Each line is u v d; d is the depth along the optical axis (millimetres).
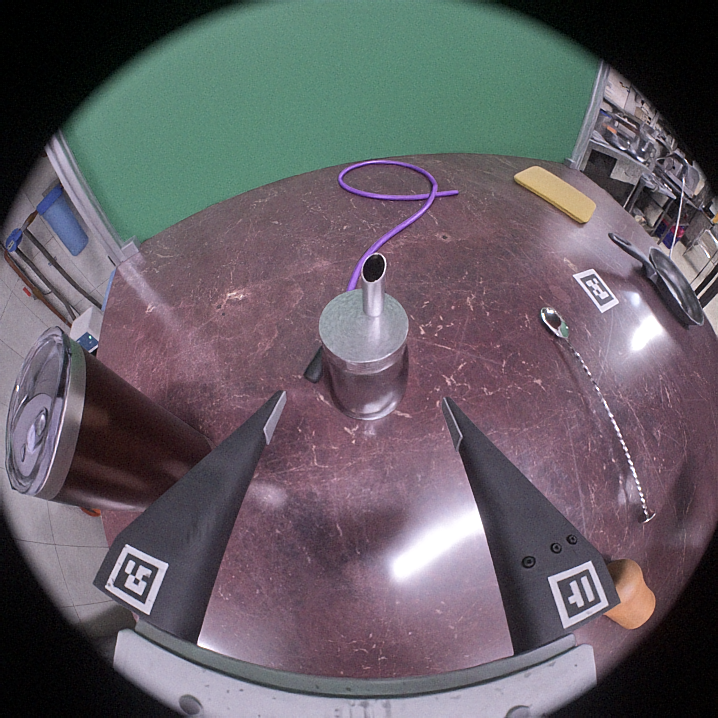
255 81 230
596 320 278
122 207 294
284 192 397
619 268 330
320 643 149
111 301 316
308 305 287
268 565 181
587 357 255
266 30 147
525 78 286
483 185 409
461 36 202
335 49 216
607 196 481
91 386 82
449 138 440
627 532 165
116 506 97
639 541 156
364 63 253
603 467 202
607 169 750
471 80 304
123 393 109
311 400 243
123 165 232
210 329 279
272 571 179
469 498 203
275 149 362
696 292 894
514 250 327
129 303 309
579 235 360
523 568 56
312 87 276
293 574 179
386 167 430
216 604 159
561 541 61
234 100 246
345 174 418
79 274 749
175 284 315
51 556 317
